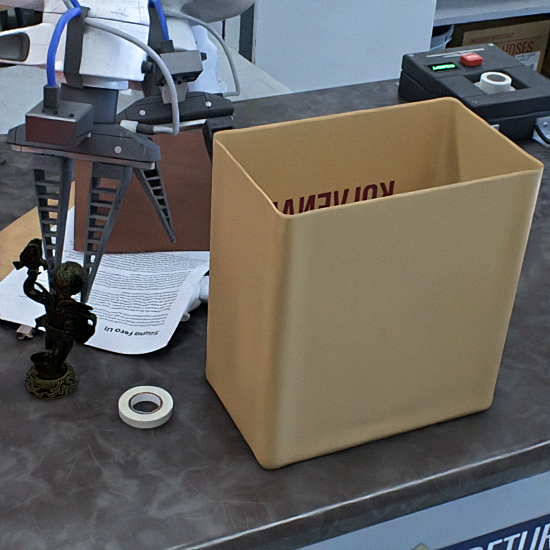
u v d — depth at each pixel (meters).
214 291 0.944
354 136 0.938
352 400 0.912
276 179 0.929
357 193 0.974
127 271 1.144
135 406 0.975
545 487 1.045
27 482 0.891
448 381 0.951
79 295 1.103
